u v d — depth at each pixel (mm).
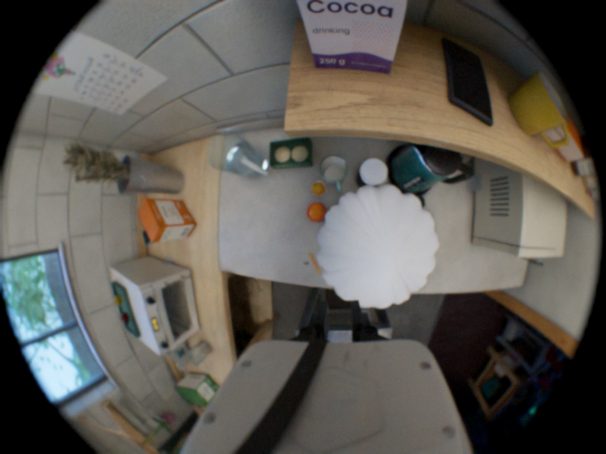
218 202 685
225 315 734
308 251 614
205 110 454
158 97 319
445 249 499
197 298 766
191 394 656
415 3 69
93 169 264
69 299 330
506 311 1029
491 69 86
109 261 583
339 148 559
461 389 1177
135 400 453
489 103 99
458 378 1207
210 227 703
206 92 358
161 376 764
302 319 728
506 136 106
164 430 510
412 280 340
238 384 54
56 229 268
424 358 53
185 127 550
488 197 366
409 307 1365
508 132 104
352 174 558
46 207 203
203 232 715
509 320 918
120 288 479
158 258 820
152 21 79
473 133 124
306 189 597
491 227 353
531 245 204
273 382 56
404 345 66
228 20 143
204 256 725
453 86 113
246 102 437
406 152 378
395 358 59
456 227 483
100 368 370
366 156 541
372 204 356
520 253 222
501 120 105
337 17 79
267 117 540
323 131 174
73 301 316
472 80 101
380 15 64
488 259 447
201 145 687
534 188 187
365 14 68
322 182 565
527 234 209
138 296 473
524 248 216
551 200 155
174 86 296
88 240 458
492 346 1071
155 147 695
